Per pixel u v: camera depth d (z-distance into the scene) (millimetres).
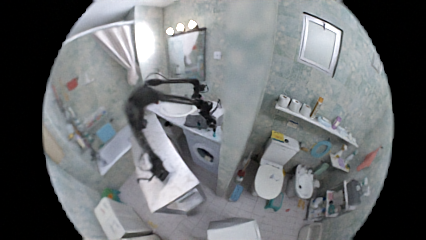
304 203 947
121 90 1236
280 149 1041
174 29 885
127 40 611
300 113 777
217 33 772
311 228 556
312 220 671
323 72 520
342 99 481
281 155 1082
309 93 696
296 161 1214
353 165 476
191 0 544
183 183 569
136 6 367
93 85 701
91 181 530
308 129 886
